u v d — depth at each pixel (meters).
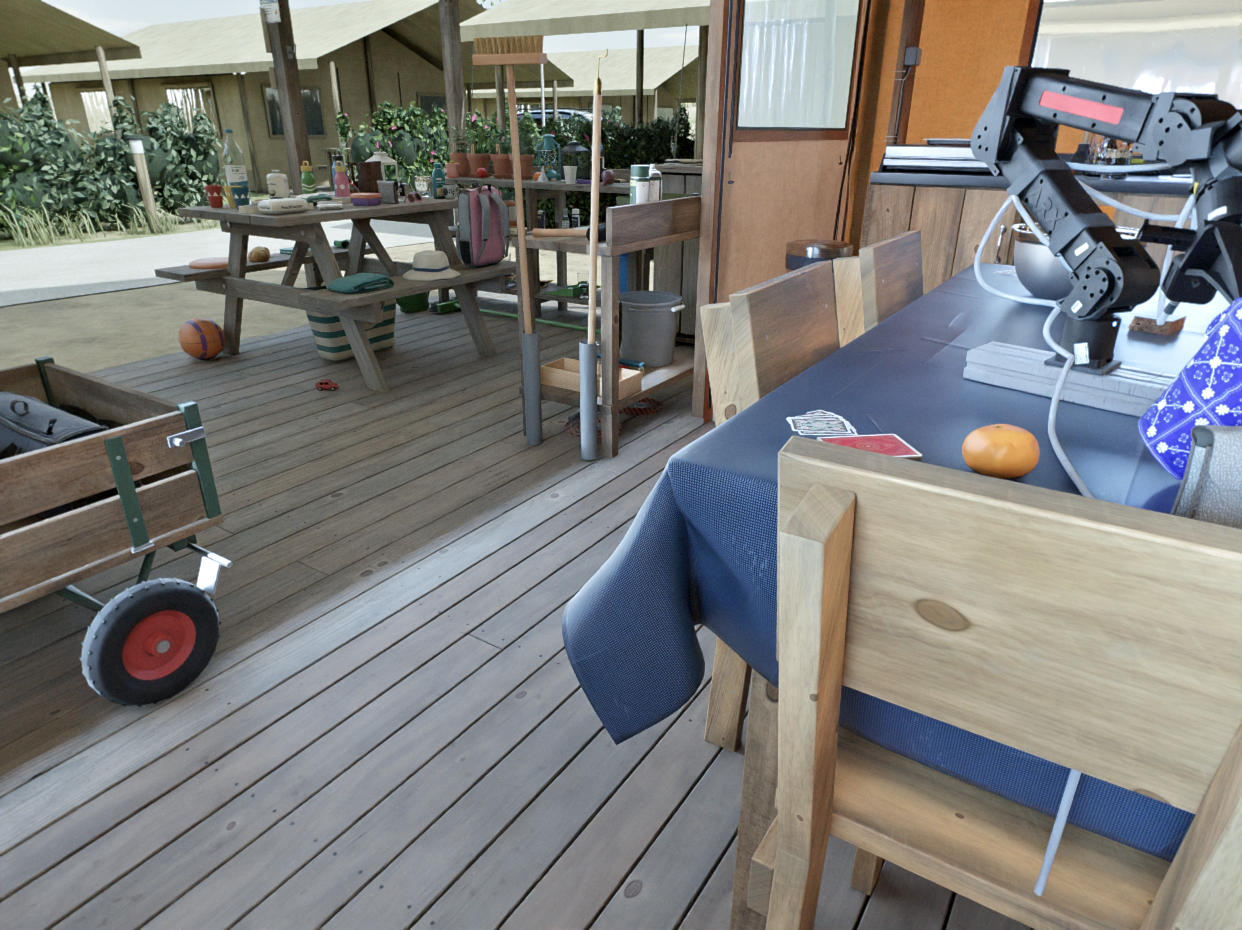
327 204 3.507
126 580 2.063
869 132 3.857
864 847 0.784
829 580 0.562
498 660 1.756
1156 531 0.477
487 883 1.238
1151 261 0.948
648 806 1.380
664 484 0.836
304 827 1.335
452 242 4.003
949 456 0.839
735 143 2.865
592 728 1.559
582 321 4.843
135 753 1.490
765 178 3.161
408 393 3.514
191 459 1.593
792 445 0.599
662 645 0.871
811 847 0.729
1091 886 0.716
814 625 0.572
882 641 0.634
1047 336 0.997
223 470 2.717
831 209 3.821
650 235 2.707
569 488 2.597
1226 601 0.470
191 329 3.878
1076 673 0.551
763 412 0.957
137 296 5.486
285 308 5.167
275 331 4.560
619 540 2.271
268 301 3.705
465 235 3.803
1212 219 0.787
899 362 1.177
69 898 1.210
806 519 0.551
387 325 4.137
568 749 1.506
